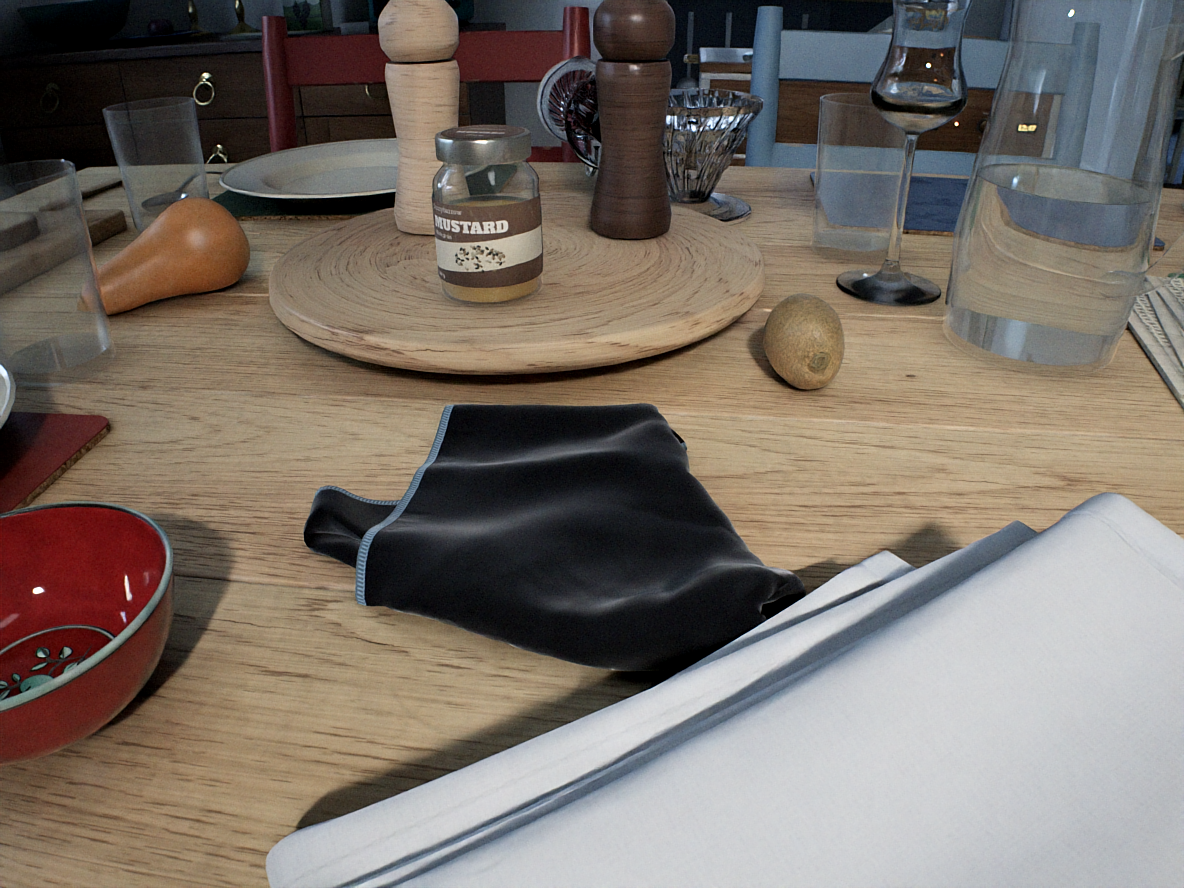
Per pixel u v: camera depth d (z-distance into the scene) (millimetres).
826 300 562
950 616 194
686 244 551
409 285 487
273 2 2192
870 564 256
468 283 446
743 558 300
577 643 262
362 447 397
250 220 758
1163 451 387
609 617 262
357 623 292
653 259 524
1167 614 187
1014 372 464
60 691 208
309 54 1016
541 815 184
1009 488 361
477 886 165
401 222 576
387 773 237
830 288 582
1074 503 350
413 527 322
